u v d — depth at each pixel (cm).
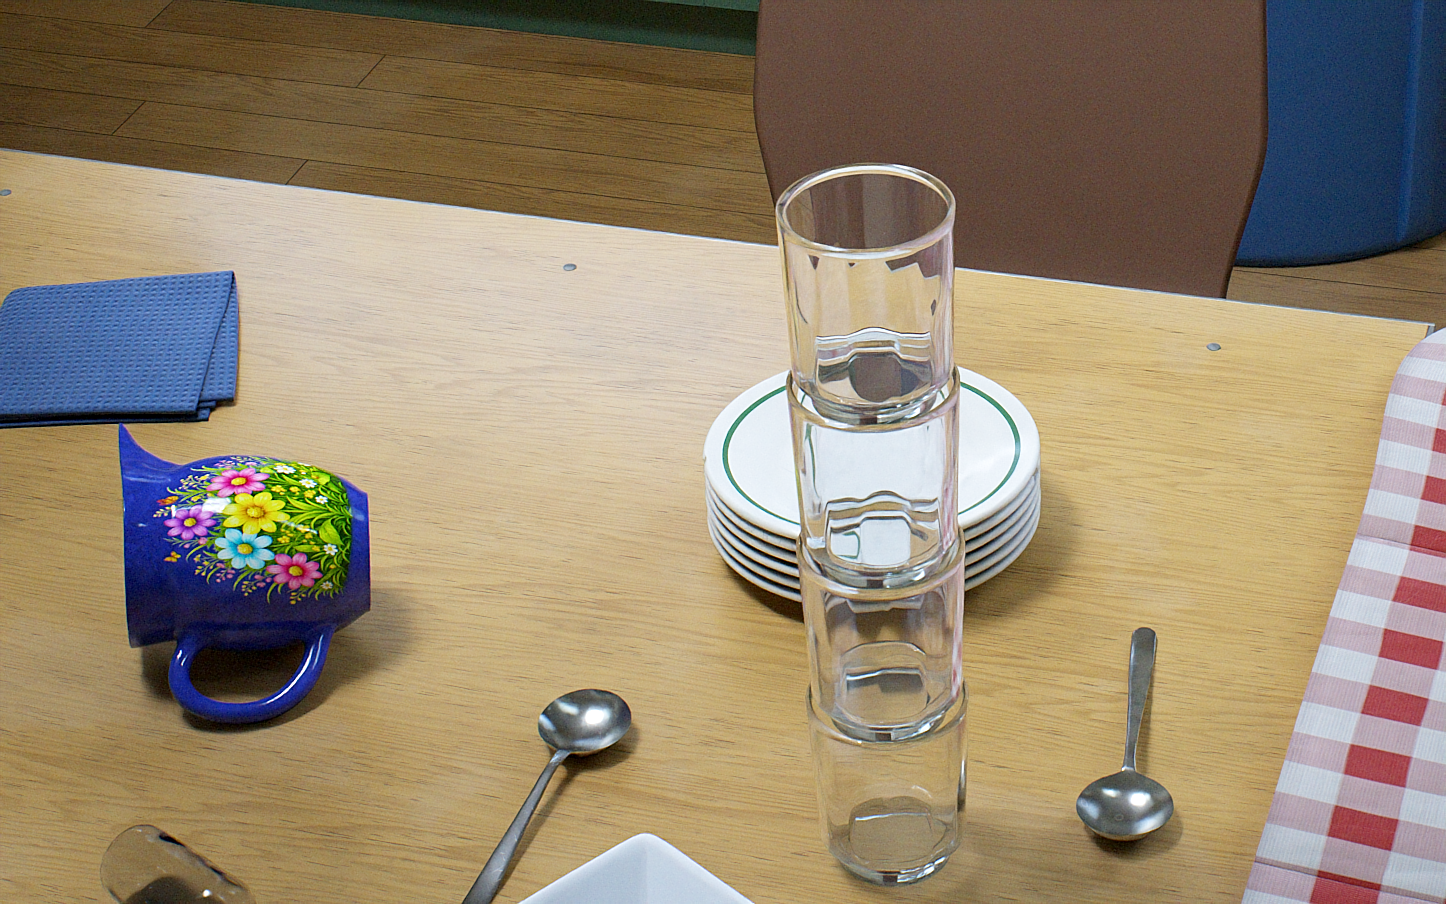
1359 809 148.1
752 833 149.6
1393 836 146.6
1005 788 152.2
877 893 145.8
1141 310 190.1
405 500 173.9
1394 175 329.5
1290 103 322.6
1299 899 142.4
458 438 179.2
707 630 163.5
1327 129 324.4
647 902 141.5
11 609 165.1
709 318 190.1
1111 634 162.7
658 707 158.0
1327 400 181.3
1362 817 147.6
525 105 367.0
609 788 152.5
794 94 243.6
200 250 197.7
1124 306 190.5
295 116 365.5
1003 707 157.7
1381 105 324.7
